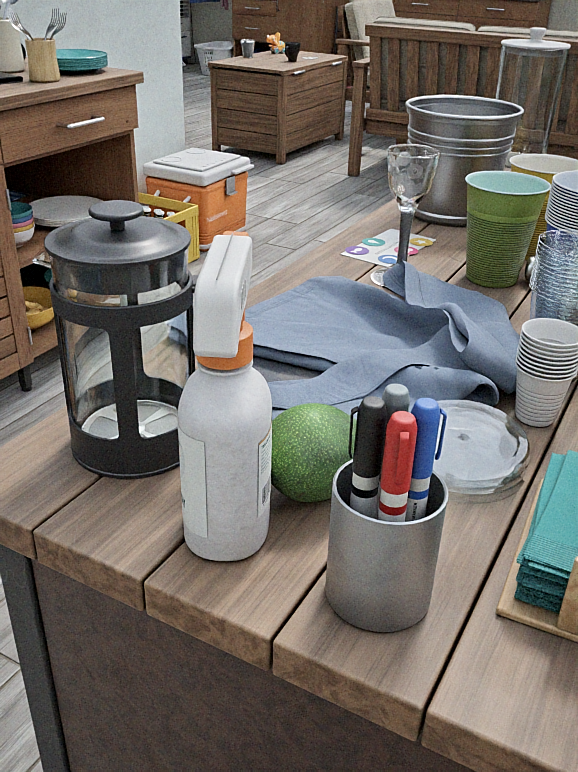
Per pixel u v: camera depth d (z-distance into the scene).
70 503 0.552
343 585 0.449
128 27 2.899
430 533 0.425
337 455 0.523
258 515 0.494
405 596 0.441
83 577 0.520
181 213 2.878
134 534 0.526
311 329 0.773
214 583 0.488
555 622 0.460
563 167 1.008
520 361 0.641
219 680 0.528
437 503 0.455
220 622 0.466
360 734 0.478
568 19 6.019
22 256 2.010
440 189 1.097
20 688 1.299
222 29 7.467
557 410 0.652
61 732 0.683
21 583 0.595
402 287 0.905
